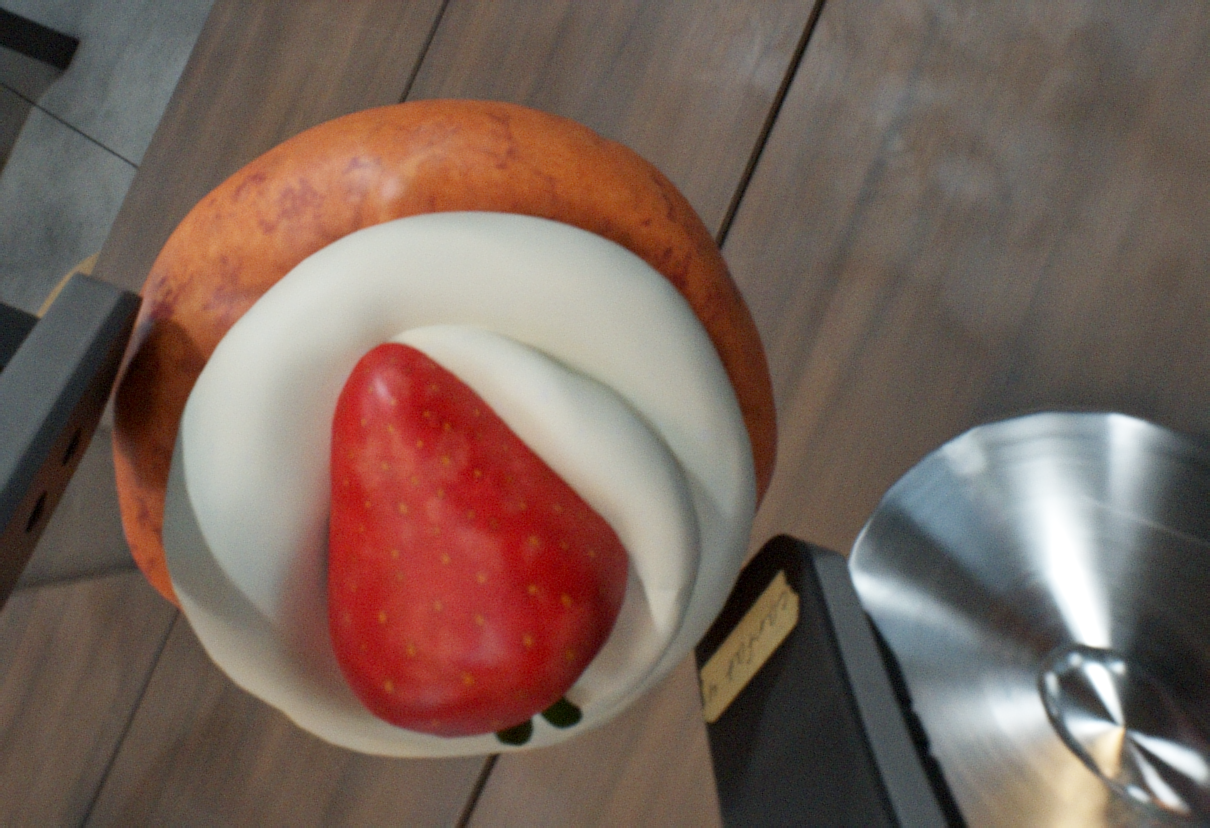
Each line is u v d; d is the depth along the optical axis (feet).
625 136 1.176
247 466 0.263
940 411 0.894
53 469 0.261
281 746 1.201
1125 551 0.563
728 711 0.329
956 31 0.986
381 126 0.321
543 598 0.246
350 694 0.287
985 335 0.890
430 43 1.413
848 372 0.952
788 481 0.955
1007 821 0.569
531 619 0.244
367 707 0.259
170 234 1.622
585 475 0.264
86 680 1.435
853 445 0.930
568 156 0.318
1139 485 0.578
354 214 0.308
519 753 1.025
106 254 1.708
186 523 0.275
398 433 0.259
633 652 0.278
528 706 0.245
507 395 0.269
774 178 1.054
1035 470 0.612
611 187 0.318
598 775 0.970
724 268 0.346
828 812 0.268
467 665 0.241
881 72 1.020
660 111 1.158
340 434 0.267
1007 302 0.887
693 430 0.287
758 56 1.106
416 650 0.245
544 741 0.310
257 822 1.188
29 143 8.286
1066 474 0.600
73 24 8.437
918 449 0.895
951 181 0.948
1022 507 0.604
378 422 0.262
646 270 0.292
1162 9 0.878
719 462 0.292
